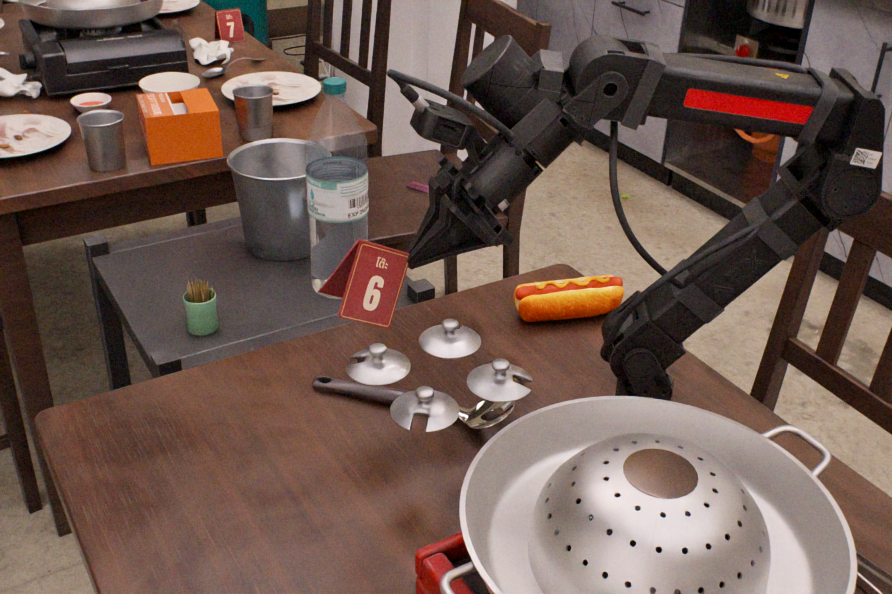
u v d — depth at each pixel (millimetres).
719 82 870
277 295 1463
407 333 1258
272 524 957
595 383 1179
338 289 940
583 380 1184
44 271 2844
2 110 1876
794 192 925
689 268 997
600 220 3266
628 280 2924
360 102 3321
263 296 1459
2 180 1607
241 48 2265
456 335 1082
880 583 920
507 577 764
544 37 2065
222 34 2284
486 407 1110
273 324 1394
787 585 768
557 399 1149
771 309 2810
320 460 1041
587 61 859
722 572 701
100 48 1937
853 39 2653
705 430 883
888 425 1432
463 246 929
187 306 1343
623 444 779
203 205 1799
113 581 888
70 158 1694
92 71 1942
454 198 917
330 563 916
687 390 1174
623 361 1006
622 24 3436
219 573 901
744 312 2790
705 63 891
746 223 966
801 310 1558
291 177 1621
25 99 1931
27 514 2001
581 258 3032
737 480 763
